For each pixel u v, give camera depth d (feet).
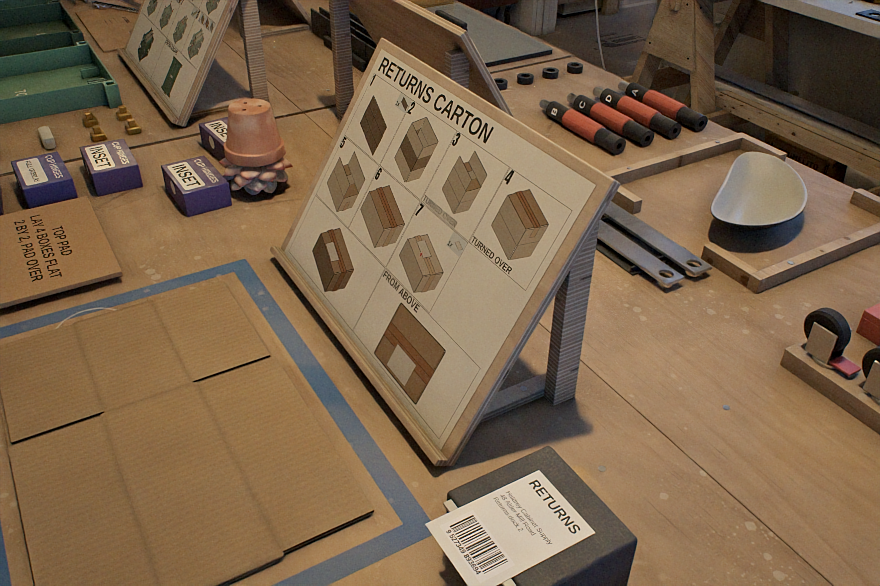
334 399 2.860
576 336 2.699
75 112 4.944
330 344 3.114
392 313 2.916
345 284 3.169
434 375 2.688
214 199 3.933
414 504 2.477
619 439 2.711
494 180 2.654
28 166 4.052
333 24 4.541
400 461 2.622
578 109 4.968
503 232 2.577
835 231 3.843
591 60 14.029
